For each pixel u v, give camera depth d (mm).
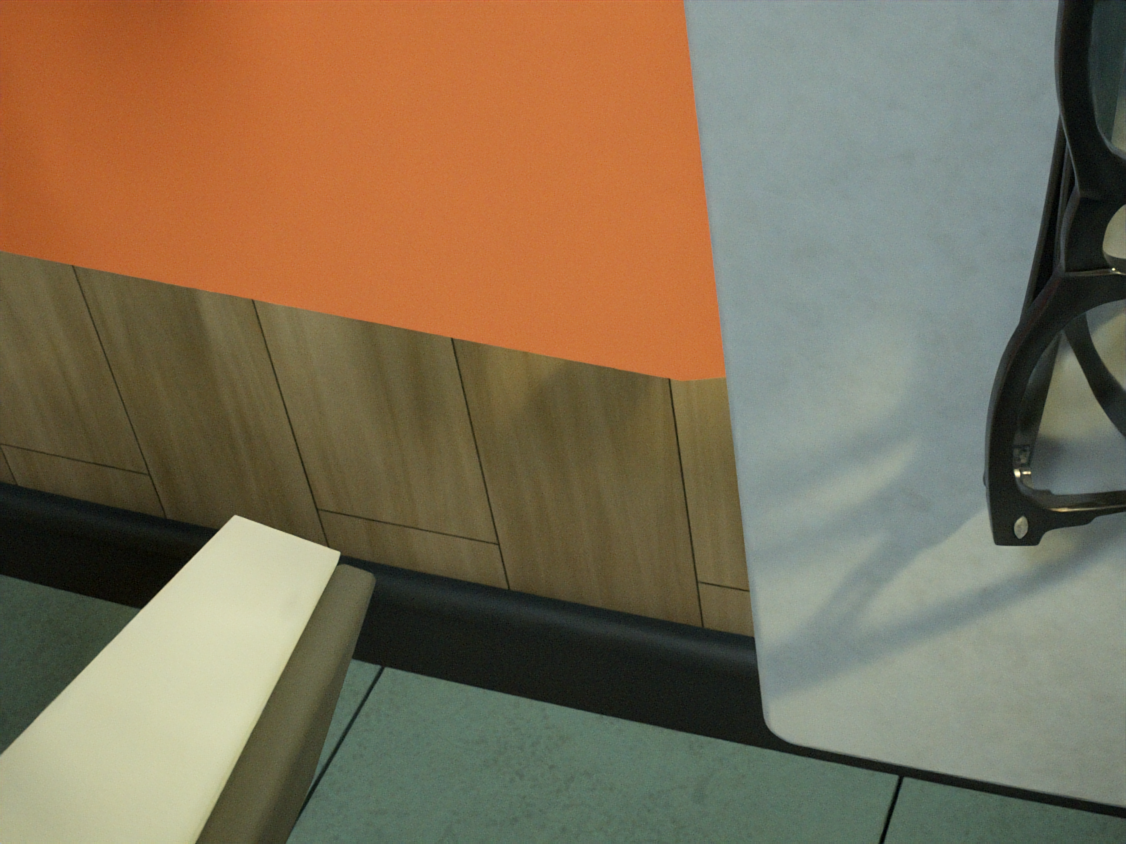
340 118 717
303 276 766
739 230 302
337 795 1383
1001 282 290
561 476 1502
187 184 767
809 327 310
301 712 72
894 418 315
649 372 714
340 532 1652
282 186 748
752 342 316
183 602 76
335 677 78
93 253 800
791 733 378
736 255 306
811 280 303
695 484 1453
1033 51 264
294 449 1602
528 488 1525
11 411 1722
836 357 312
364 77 701
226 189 762
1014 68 266
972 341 299
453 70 681
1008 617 335
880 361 309
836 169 288
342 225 744
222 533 83
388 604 1648
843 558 341
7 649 1540
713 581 1516
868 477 326
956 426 312
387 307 755
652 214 678
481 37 668
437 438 1526
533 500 1532
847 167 287
